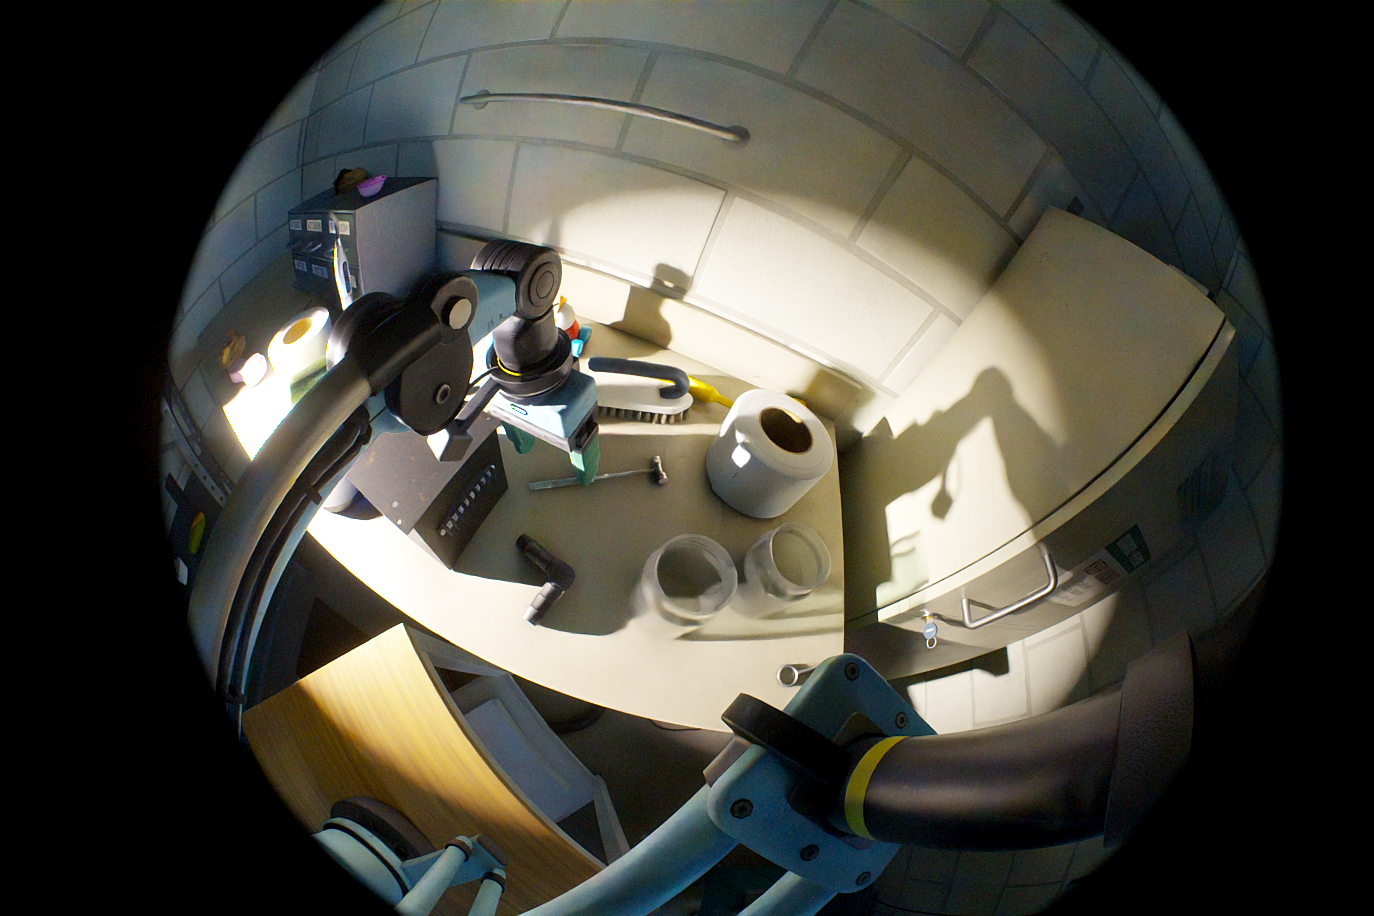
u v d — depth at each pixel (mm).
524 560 327
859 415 712
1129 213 199
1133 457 168
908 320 539
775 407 478
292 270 323
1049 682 492
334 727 116
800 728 59
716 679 326
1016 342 367
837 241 470
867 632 512
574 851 178
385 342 63
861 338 586
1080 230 234
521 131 355
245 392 167
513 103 309
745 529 465
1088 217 267
